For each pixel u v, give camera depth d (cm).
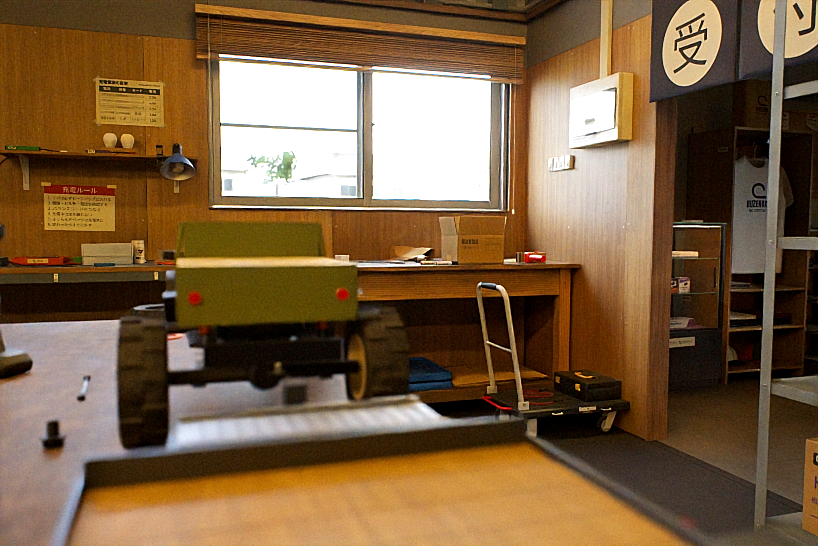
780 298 444.4
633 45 306.5
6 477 51.3
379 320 62.5
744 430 319.7
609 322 327.3
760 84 420.8
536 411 296.0
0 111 315.6
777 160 179.8
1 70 314.6
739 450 291.0
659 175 295.4
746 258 424.6
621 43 314.6
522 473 36.1
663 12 280.7
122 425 53.9
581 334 350.1
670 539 28.6
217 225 68.3
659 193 296.0
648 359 300.6
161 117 337.3
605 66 322.7
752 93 418.7
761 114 422.6
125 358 54.0
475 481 35.0
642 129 301.7
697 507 231.7
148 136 336.3
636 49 304.6
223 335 65.2
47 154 306.5
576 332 354.4
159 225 340.7
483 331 320.2
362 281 318.4
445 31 373.4
